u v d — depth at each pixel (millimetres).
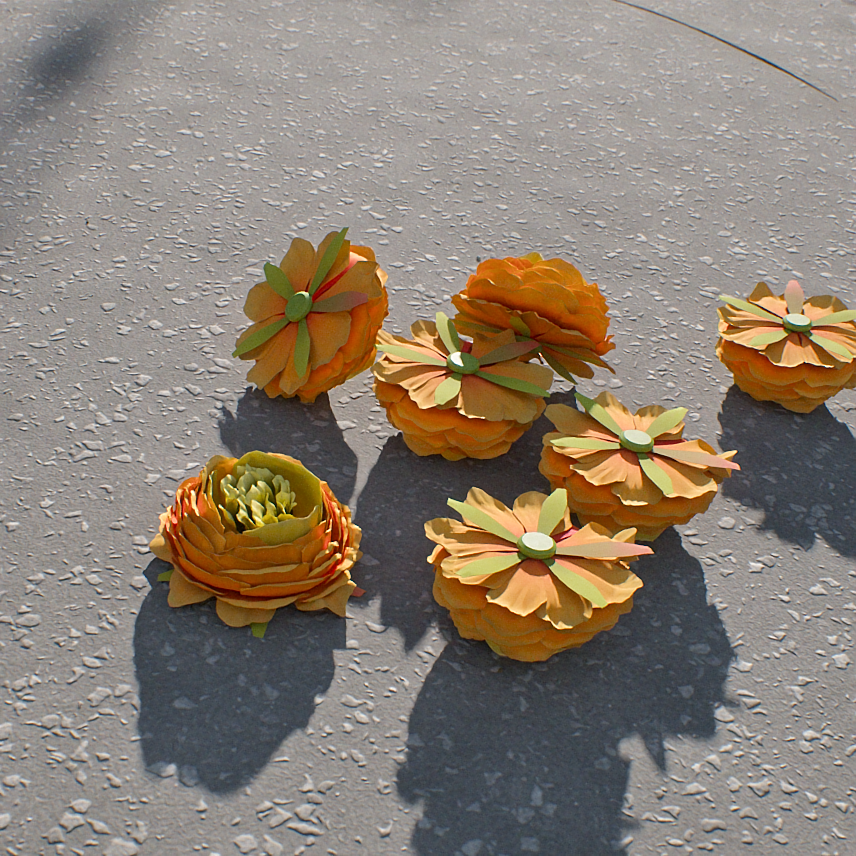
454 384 732
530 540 633
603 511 686
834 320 841
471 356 752
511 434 738
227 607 632
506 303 771
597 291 786
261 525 630
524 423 737
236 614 631
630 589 617
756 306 863
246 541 625
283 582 629
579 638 613
